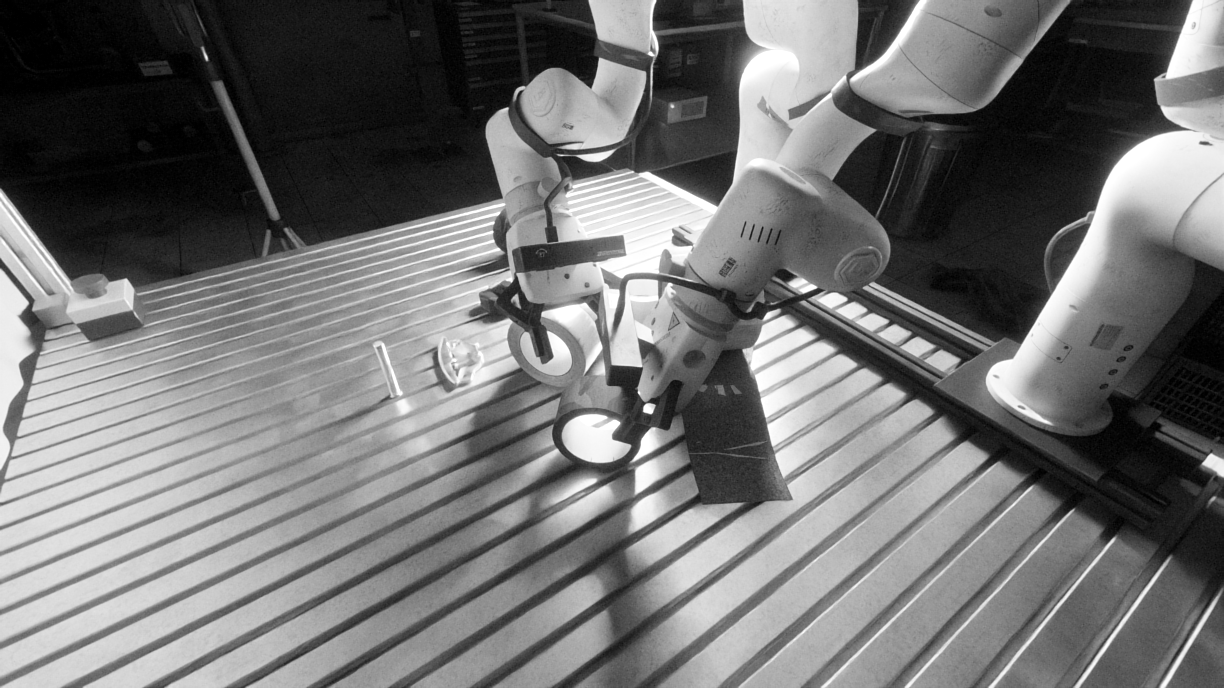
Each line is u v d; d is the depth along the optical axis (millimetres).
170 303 895
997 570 526
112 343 810
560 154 607
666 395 506
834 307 888
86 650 470
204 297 909
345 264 998
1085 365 579
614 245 594
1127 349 555
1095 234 540
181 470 622
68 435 665
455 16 3682
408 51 4069
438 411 696
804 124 482
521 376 750
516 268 567
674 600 502
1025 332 2086
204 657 466
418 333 829
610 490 598
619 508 588
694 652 476
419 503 585
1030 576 521
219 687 446
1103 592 509
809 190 424
